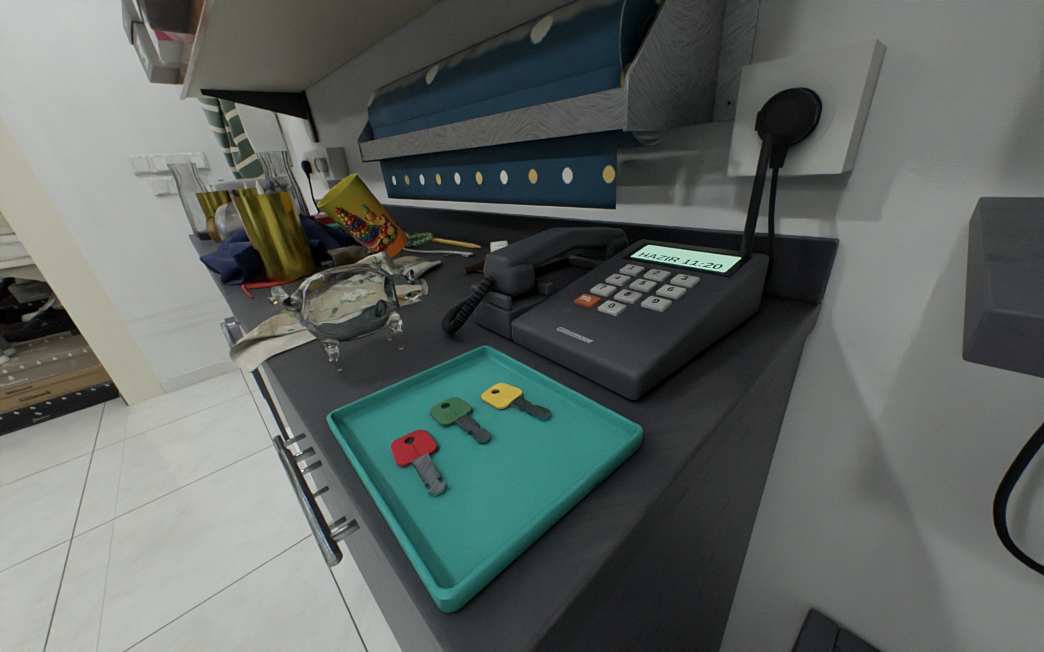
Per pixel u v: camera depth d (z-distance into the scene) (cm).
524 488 17.8
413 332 36.2
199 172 192.3
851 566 42.8
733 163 33.3
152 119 176.5
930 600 38.2
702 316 26.3
